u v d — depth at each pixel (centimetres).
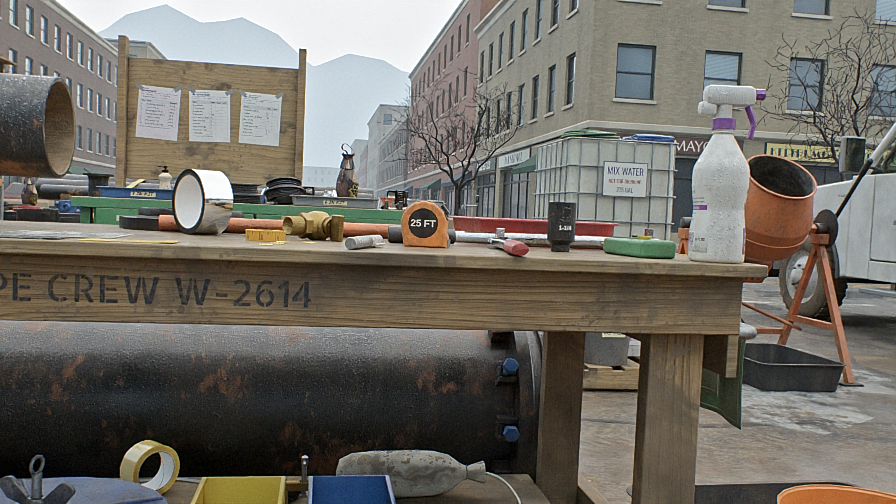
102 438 175.6
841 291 709.6
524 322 112.7
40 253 99.3
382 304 109.4
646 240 120.3
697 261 117.8
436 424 186.8
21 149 130.2
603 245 132.8
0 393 172.4
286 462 184.2
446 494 167.6
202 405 178.6
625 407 363.3
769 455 296.8
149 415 176.7
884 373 479.8
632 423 334.7
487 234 138.6
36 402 173.2
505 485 174.8
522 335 191.7
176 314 105.2
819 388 416.4
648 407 120.6
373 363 188.1
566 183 682.0
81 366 177.1
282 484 133.2
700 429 330.1
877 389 429.6
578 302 113.7
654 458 121.3
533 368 193.8
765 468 280.6
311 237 134.4
